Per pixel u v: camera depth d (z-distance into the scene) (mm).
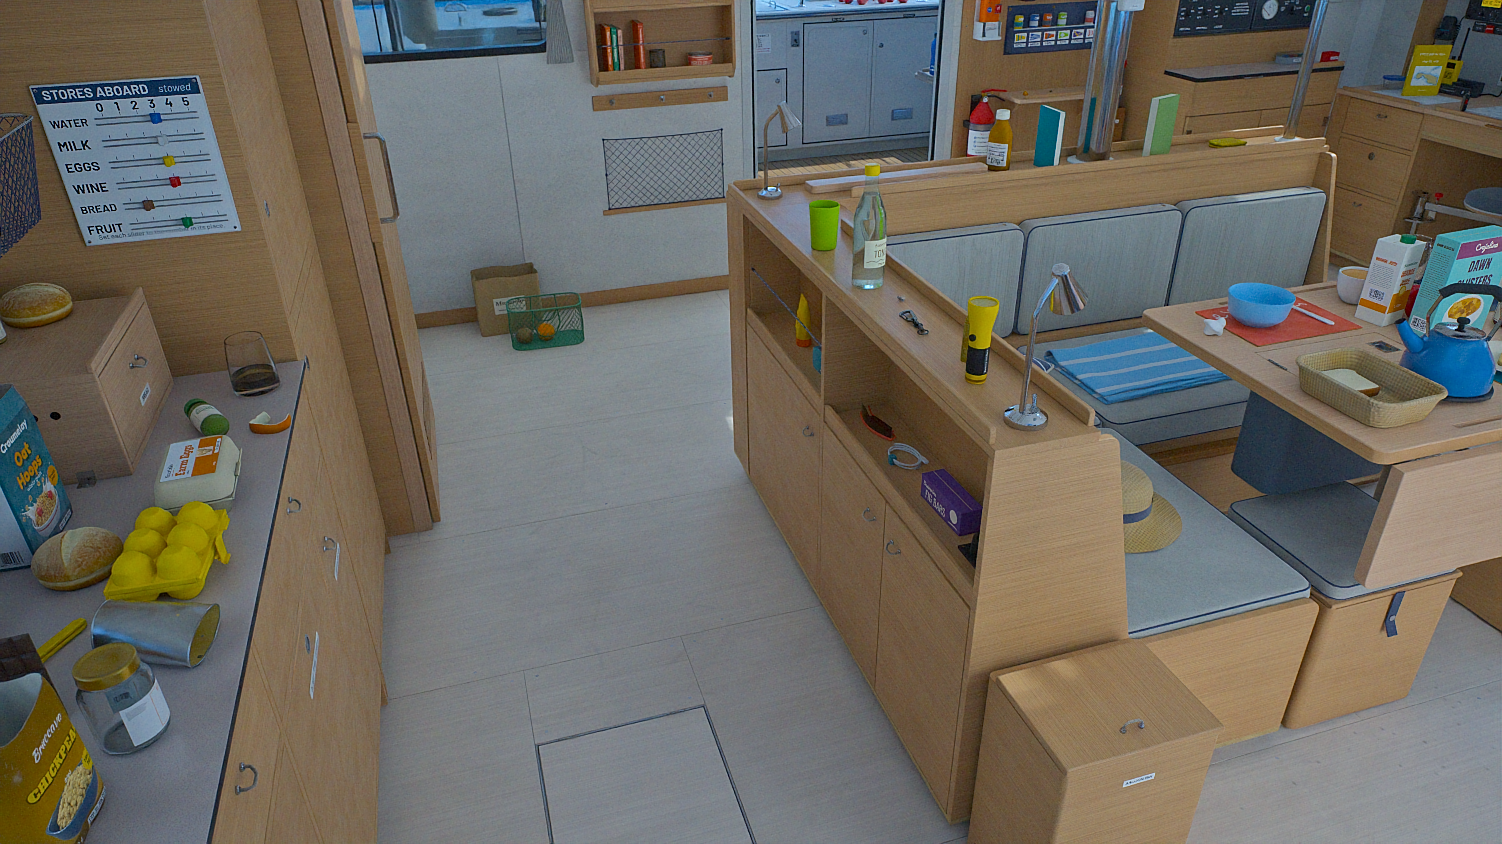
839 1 6603
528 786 2133
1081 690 1701
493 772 2168
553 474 3242
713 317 4364
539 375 3886
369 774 1961
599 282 4461
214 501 1431
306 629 1616
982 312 1670
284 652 1447
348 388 2571
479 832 2032
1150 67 4576
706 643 2519
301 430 1851
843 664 2445
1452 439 1870
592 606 2654
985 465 1935
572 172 4196
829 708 2317
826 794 2102
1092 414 1599
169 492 1408
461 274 4257
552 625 2590
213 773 1037
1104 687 1706
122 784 1026
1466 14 4412
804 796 2098
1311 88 4521
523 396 3731
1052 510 1645
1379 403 1862
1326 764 2150
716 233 4519
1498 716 2262
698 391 3744
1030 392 1715
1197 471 2795
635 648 2507
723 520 2996
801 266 2299
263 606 1373
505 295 4162
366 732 2005
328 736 1647
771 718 2293
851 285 2170
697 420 3546
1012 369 1795
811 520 2544
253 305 1862
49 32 1575
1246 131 3260
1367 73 5089
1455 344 1959
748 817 2054
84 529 1338
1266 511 2268
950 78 4508
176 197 1731
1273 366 2147
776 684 2388
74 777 952
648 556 2844
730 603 2656
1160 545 2119
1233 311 2319
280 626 1449
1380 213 4472
